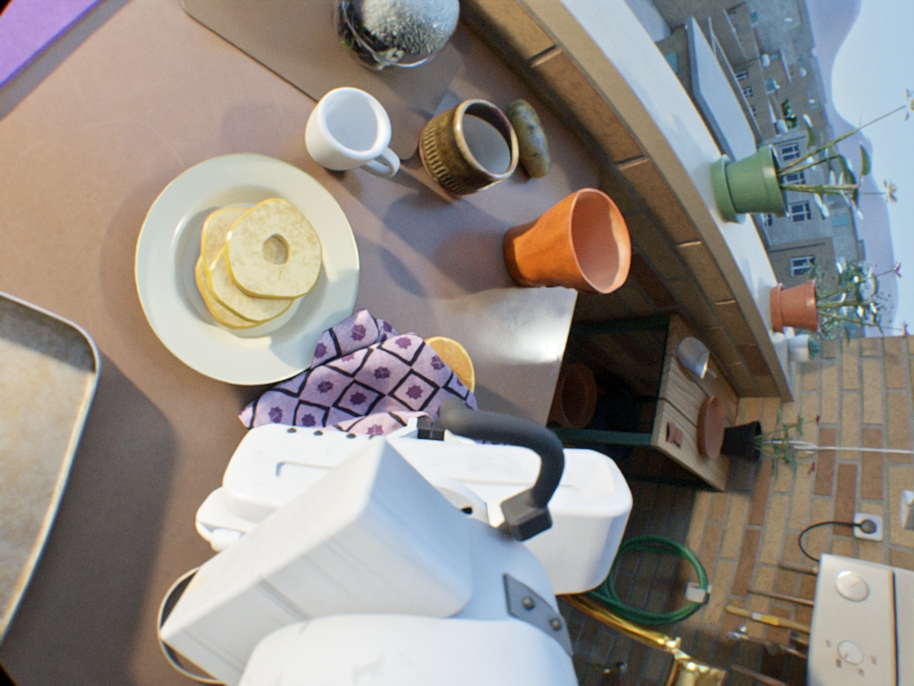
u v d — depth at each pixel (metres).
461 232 0.447
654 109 0.537
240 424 0.296
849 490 0.947
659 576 1.264
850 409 1.034
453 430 0.102
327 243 0.333
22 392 0.196
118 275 0.243
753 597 1.009
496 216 0.482
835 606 0.684
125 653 0.216
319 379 0.318
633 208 0.735
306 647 0.081
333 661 0.075
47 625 0.192
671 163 0.589
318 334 0.323
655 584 1.259
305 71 0.335
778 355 0.987
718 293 0.870
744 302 0.835
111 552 0.221
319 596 0.087
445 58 0.445
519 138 0.490
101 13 0.226
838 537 0.918
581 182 0.604
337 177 0.359
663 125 0.551
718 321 0.976
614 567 1.361
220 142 0.292
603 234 0.475
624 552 1.402
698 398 1.057
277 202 0.284
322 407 0.333
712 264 0.792
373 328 0.336
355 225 0.369
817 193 0.557
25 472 0.193
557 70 0.526
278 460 0.200
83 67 0.220
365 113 0.336
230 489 0.173
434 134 0.389
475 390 0.446
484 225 0.469
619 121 0.575
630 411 1.522
